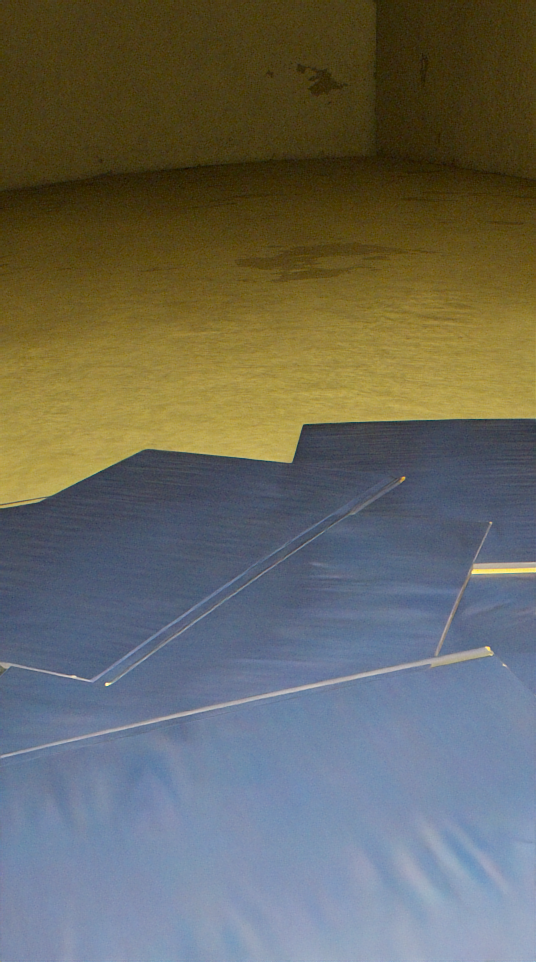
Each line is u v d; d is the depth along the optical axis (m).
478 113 2.306
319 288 0.798
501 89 2.115
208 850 0.218
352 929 0.201
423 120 2.757
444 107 2.540
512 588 0.331
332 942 0.198
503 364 0.581
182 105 3.023
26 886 0.208
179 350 0.614
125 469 0.402
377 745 0.249
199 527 0.353
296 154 3.320
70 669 0.275
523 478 0.401
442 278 0.842
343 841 0.221
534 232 1.161
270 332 0.653
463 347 0.616
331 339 0.633
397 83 2.913
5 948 0.194
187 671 0.276
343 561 0.333
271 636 0.292
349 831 0.224
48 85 2.780
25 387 0.553
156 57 2.831
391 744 0.250
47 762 0.241
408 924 0.203
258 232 1.174
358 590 0.316
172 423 0.482
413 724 0.257
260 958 0.194
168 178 2.577
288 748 0.248
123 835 0.221
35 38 2.608
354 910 0.205
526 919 0.205
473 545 0.345
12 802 0.229
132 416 0.494
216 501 0.373
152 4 2.647
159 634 0.292
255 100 3.094
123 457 0.442
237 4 2.747
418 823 0.227
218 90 3.017
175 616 0.300
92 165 3.102
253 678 0.274
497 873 0.215
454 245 1.037
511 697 0.267
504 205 1.485
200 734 0.251
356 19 2.926
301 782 0.237
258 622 0.298
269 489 0.383
